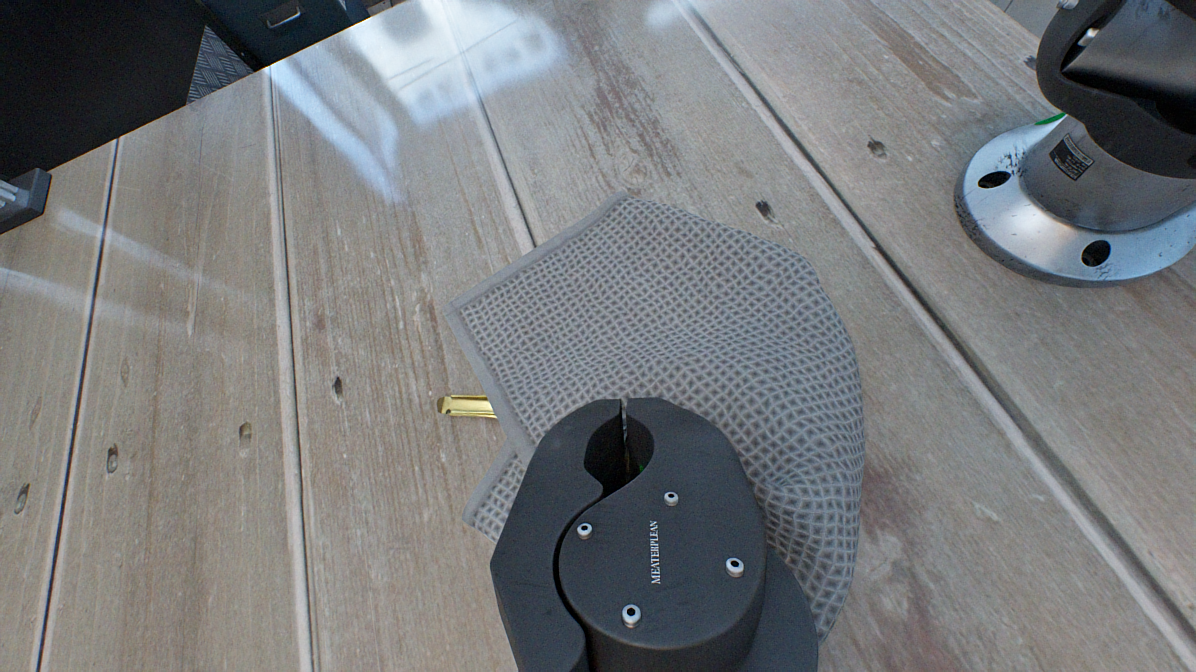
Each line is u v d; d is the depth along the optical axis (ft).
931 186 0.847
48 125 2.463
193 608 0.842
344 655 0.756
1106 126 0.585
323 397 0.954
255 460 0.932
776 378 0.668
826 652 0.627
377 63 1.354
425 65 1.302
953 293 0.768
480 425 0.857
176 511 0.926
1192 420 0.637
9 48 2.380
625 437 0.650
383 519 0.829
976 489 0.660
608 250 0.928
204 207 1.272
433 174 1.131
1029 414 0.681
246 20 4.471
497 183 1.076
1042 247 0.719
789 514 0.546
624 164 1.017
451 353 0.929
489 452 0.834
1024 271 0.747
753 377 0.674
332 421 0.928
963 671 0.591
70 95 2.609
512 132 1.128
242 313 1.092
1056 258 0.713
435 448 0.859
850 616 0.636
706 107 1.029
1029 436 0.670
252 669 0.779
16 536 0.987
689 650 0.234
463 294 0.968
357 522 0.837
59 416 1.092
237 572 0.850
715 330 0.789
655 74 1.100
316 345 1.009
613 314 0.869
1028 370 0.702
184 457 0.971
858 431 0.645
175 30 3.446
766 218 0.893
